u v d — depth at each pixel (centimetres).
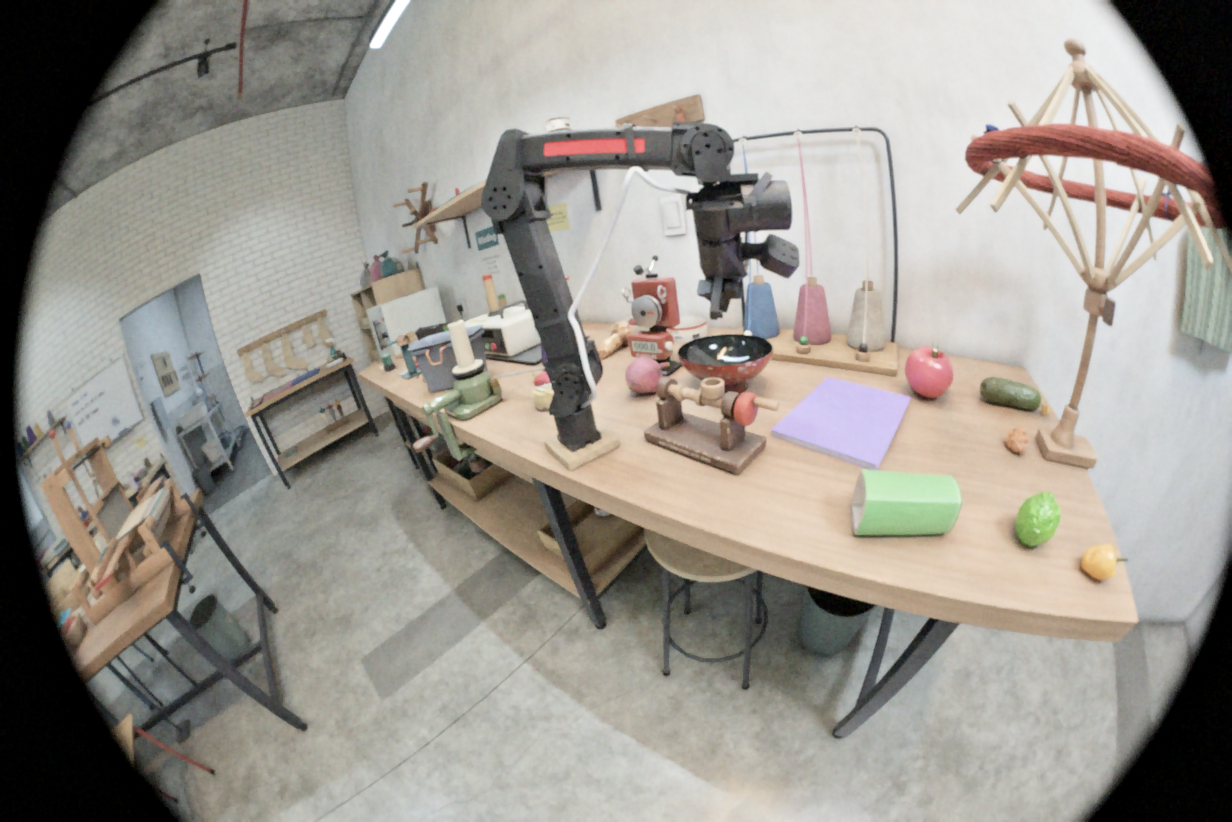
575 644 107.8
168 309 220.9
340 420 274.8
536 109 108.8
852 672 78.7
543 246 44.2
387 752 63.6
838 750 58.3
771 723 72.2
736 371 60.1
